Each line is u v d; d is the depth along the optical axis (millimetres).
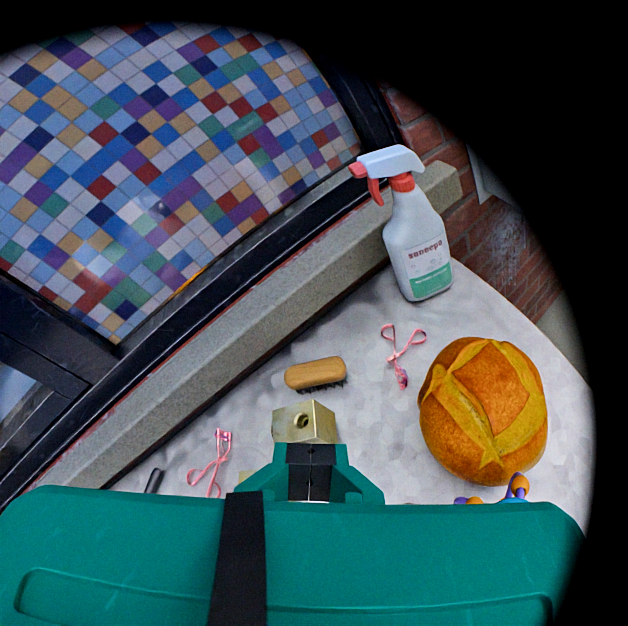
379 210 437
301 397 558
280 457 142
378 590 75
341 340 543
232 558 84
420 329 453
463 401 316
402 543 84
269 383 603
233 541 91
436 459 365
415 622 67
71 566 100
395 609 70
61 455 694
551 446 285
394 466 434
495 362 290
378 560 82
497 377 284
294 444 148
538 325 873
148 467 704
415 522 88
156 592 89
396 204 345
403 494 415
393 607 70
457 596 65
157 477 662
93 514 117
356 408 495
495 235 529
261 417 591
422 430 377
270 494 123
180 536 104
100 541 107
